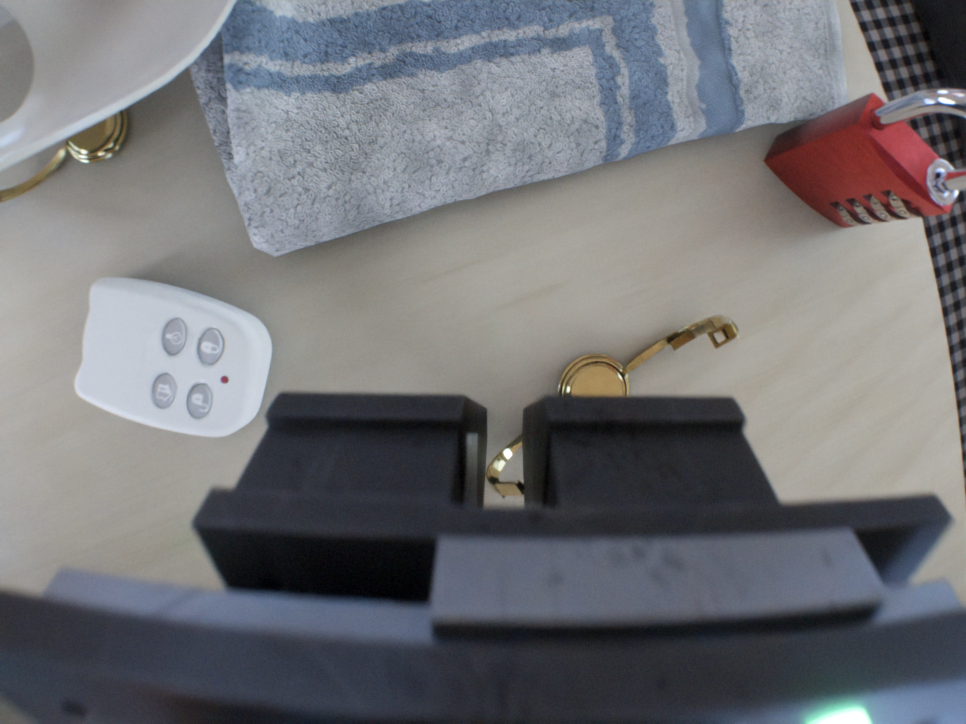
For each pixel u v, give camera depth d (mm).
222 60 128
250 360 143
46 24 106
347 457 60
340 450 61
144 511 160
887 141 116
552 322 162
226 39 115
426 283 157
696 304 165
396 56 135
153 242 149
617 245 160
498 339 161
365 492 55
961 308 431
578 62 138
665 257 162
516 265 159
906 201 126
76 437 155
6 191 136
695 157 159
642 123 142
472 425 86
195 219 149
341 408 64
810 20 141
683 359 167
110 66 109
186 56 89
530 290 160
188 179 148
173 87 143
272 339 156
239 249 152
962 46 354
